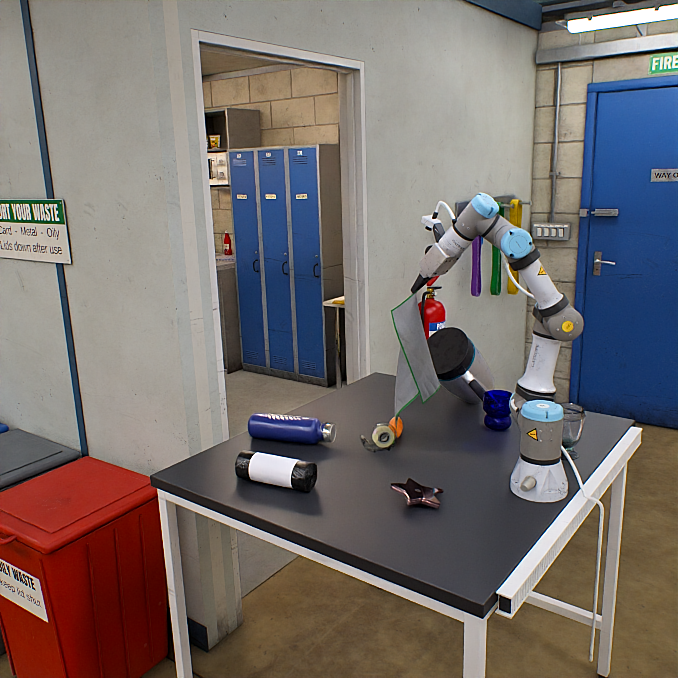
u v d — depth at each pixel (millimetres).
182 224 2020
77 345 2411
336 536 1382
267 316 5315
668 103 3754
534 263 1429
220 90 5699
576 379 4401
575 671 2197
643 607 2499
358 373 2982
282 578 2749
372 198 2837
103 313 2272
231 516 1524
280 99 5349
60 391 2552
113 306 2229
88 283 2285
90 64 2026
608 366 4273
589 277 4221
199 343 2136
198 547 2246
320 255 4865
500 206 3731
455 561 1281
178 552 1749
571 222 4211
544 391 1572
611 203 4047
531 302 4481
